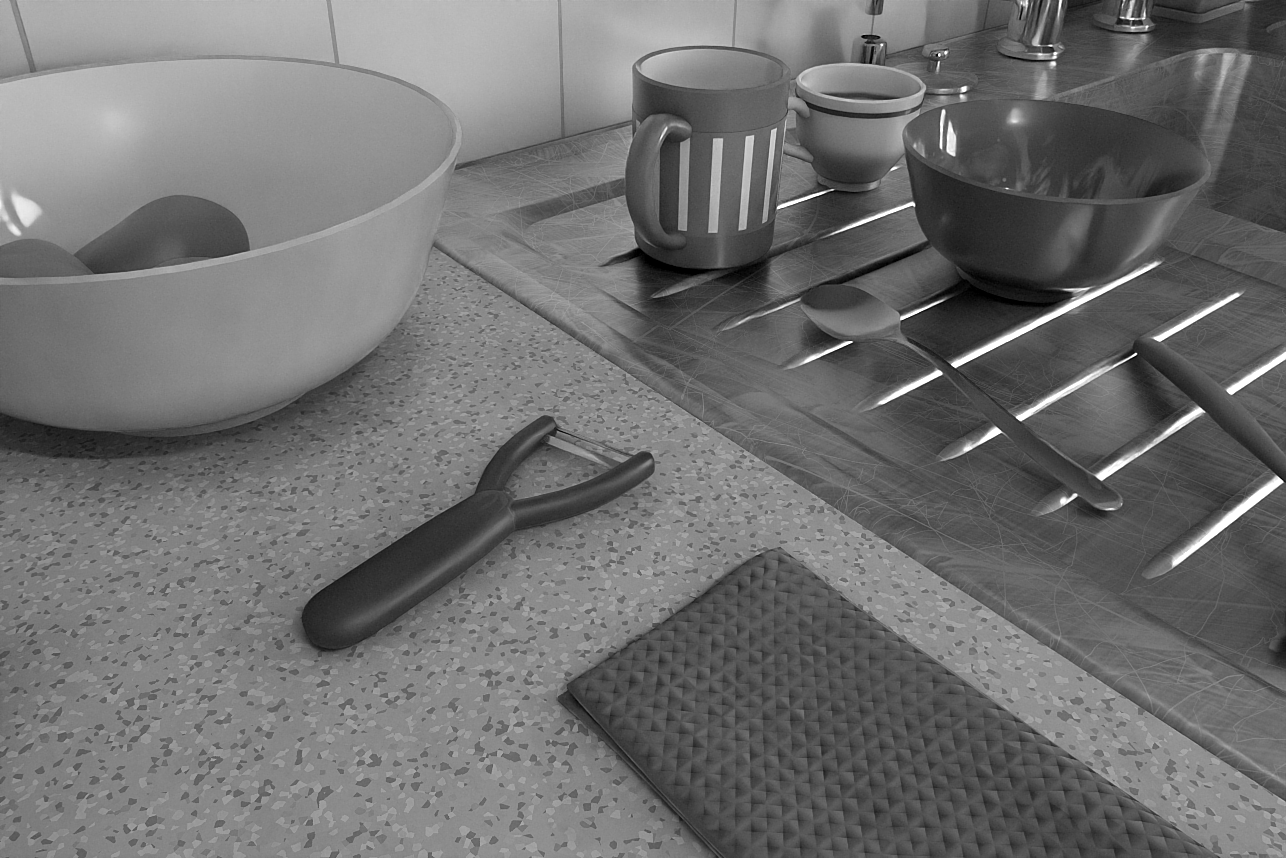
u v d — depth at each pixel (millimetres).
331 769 312
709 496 418
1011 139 617
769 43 817
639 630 359
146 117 530
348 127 526
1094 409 485
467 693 336
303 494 416
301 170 541
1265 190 963
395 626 359
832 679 337
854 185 679
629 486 408
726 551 392
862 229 640
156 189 538
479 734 323
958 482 439
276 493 416
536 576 380
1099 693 339
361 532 398
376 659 347
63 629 356
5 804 301
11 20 508
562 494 394
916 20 912
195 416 400
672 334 522
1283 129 938
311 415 460
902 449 457
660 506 412
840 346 526
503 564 384
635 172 527
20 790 305
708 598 362
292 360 399
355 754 316
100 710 329
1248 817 303
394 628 358
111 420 391
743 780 303
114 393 377
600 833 296
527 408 466
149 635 354
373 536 396
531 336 517
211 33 566
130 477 423
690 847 293
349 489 419
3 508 407
